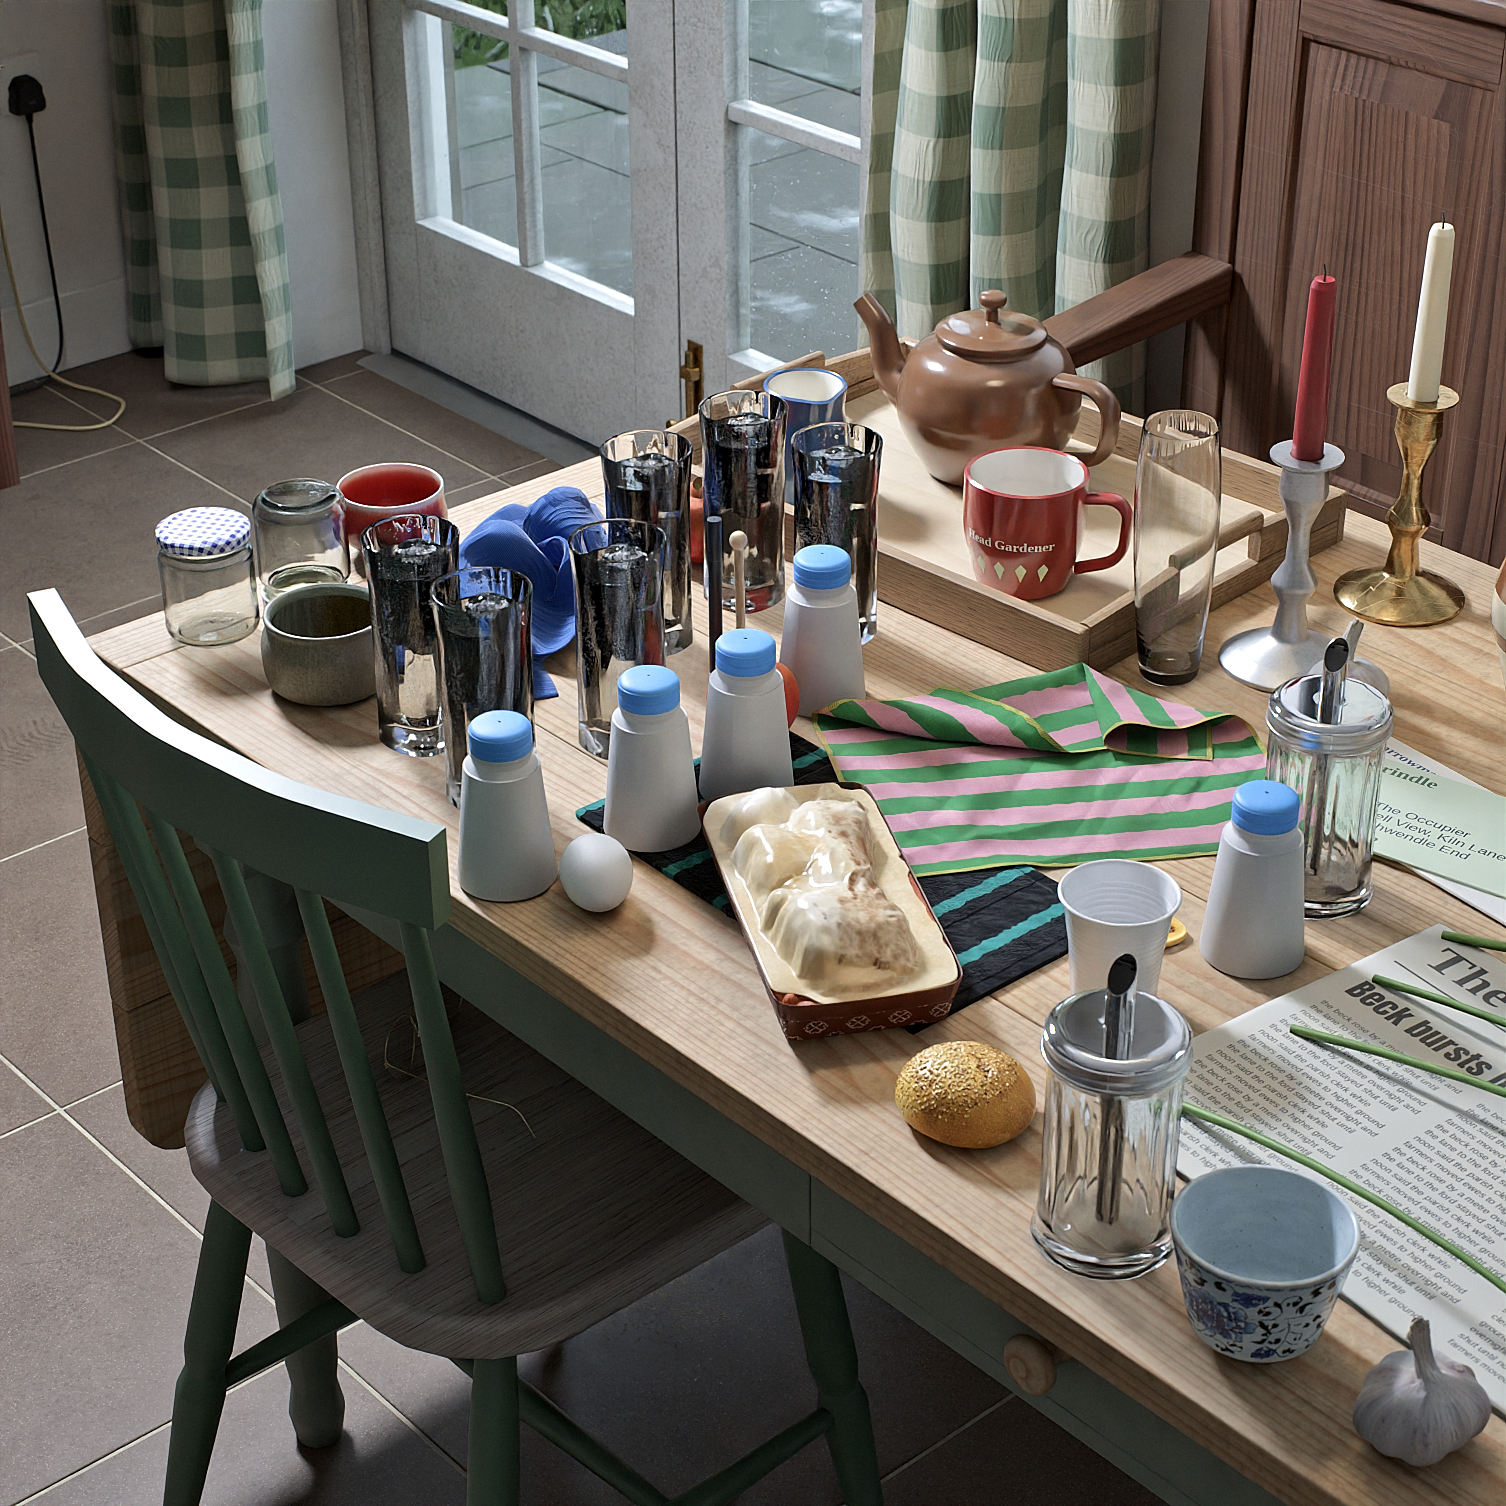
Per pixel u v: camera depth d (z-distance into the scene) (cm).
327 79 427.7
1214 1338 138.9
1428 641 205.2
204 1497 236.4
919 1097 154.8
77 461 414.6
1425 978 167.9
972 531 207.2
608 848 173.6
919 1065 156.2
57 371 442.9
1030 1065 161.6
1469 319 266.0
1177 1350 141.2
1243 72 275.5
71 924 310.2
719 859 173.5
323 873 167.0
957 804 185.6
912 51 290.5
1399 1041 162.6
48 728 347.2
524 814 173.9
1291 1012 164.8
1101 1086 139.5
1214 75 278.2
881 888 170.7
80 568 384.7
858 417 237.8
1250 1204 143.0
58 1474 238.7
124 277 445.0
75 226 437.2
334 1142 204.3
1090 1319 143.2
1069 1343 144.2
